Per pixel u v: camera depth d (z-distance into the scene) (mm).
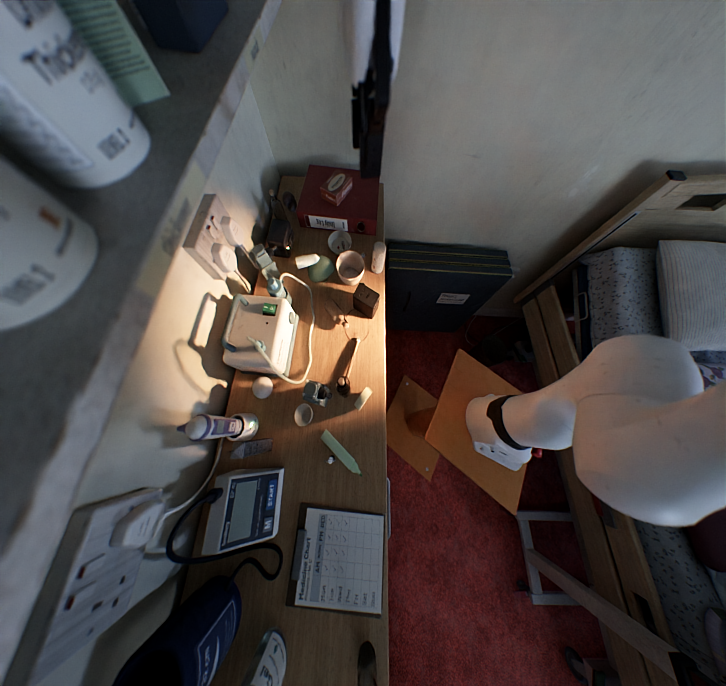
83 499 238
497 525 1138
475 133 622
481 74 518
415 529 1116
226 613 323
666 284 719
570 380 331
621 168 689
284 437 449
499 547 1105
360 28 138
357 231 643
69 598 211
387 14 135
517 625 1006
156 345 318
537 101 557
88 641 228
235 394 475
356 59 149
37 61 109
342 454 429
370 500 417
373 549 388
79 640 220
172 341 344
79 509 233
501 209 831
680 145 629
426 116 592
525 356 1246
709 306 665
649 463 211
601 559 778
